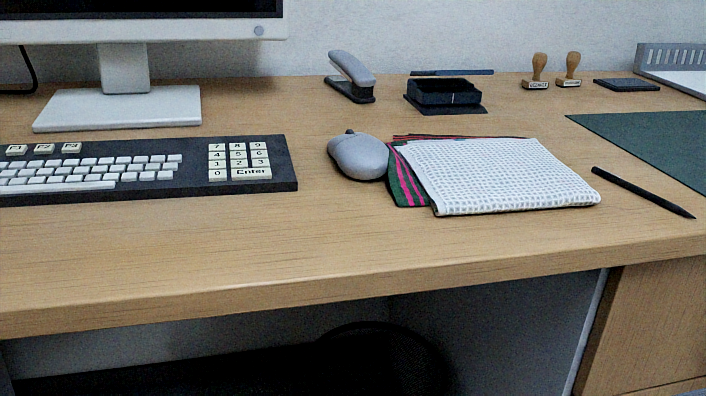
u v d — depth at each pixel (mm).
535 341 750
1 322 413
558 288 692
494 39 1155
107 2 742
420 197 595
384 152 639
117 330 1237
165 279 455
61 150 633
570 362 677
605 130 839
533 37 1175
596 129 841
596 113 923
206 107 851
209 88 941
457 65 1160
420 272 494
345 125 807
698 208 620
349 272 477
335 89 970
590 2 1172
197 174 604
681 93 1075
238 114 828
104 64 817
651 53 1269
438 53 1137
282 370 1384
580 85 1083
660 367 693
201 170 613
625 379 684
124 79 834
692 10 1245
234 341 1334
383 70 1124
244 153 644
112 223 530
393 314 1351
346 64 922
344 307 1372
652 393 715
